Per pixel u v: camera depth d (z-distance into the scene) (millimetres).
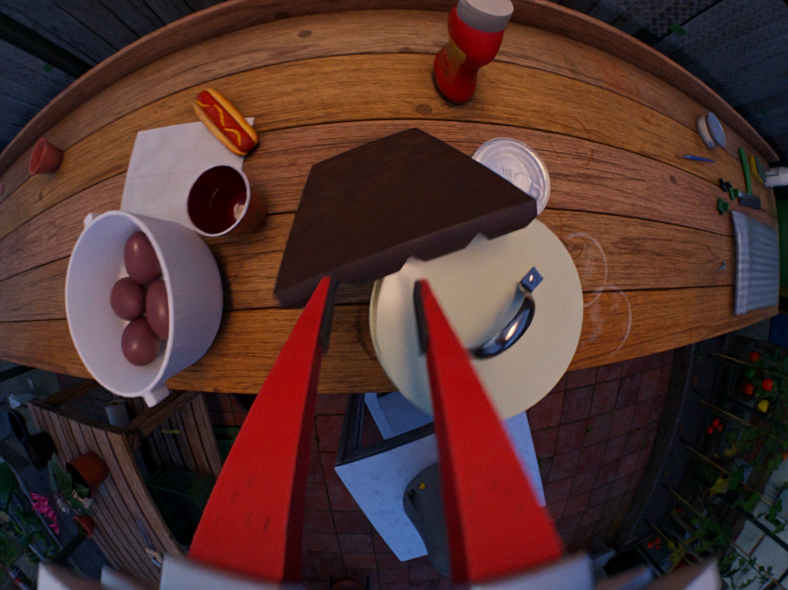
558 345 203
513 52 356
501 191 154
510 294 197
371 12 339
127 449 497
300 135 363
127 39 591
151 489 881
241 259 380
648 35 293
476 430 70
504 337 163
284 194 373
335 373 403
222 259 378
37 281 354
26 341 366
